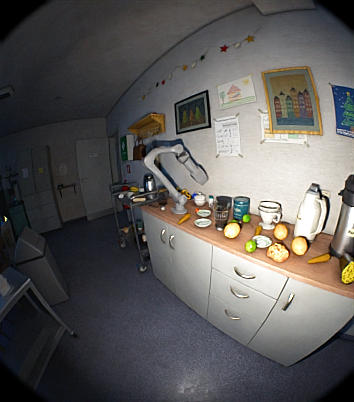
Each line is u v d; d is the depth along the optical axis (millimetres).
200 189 1354
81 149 2863
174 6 439
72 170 3069
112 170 3552
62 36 403
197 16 569
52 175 2733
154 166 942
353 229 318
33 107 1344
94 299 1189
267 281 509
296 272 408
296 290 402
